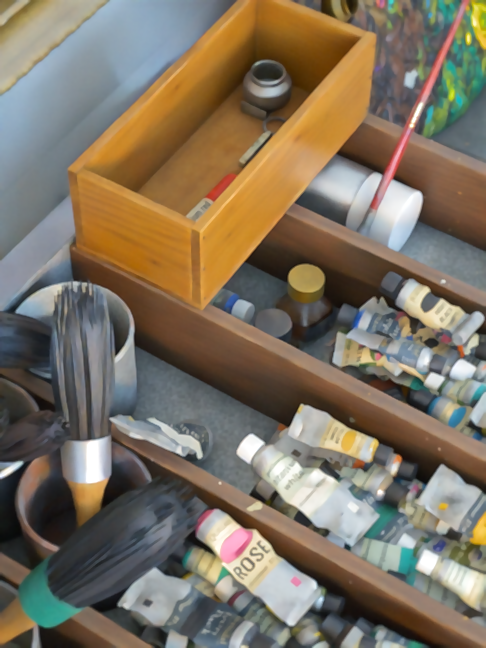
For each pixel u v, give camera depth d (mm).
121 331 1131
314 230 1167
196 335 1123
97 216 1090
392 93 1435
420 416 1038
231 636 906
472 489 1014
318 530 1036
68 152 1367
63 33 1153
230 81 1241
